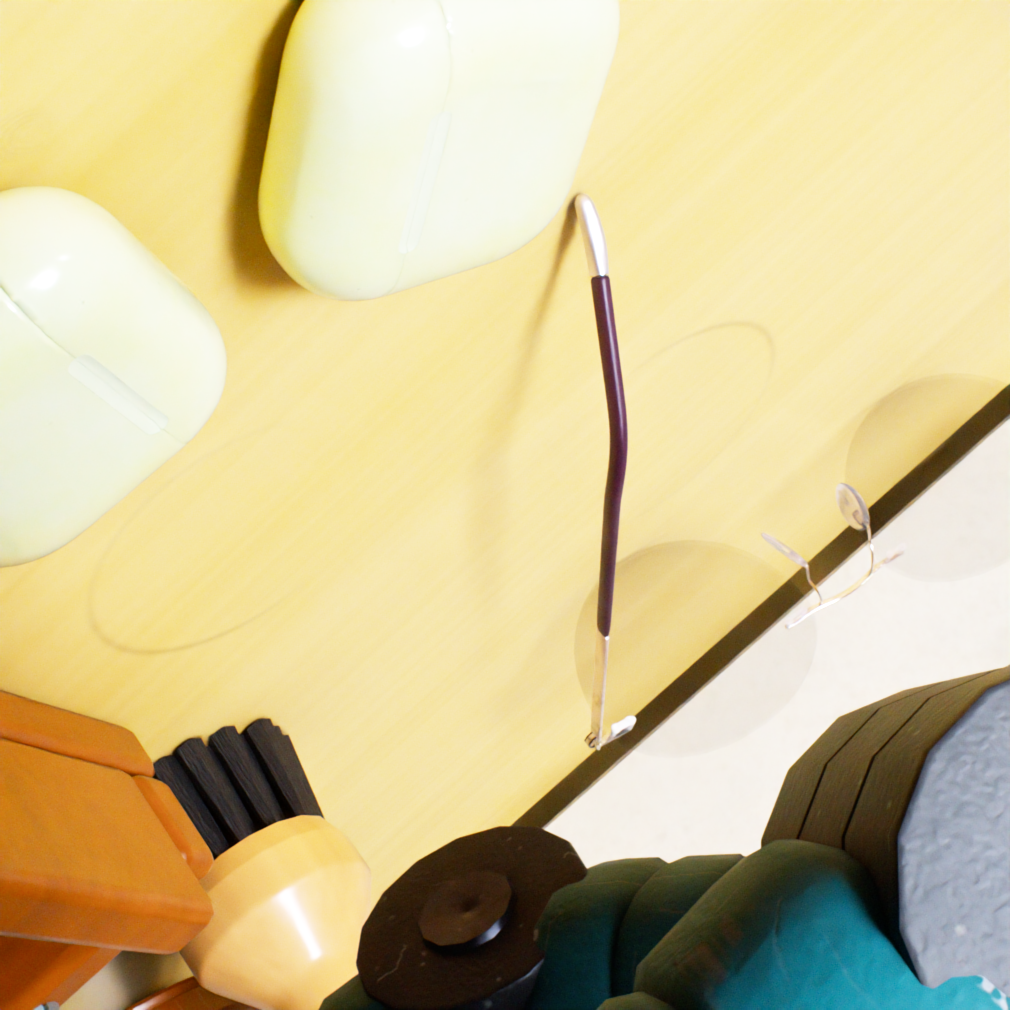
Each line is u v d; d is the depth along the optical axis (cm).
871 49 33.6
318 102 23.9
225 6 23.9
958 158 38.6
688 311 36.5
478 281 31.6
